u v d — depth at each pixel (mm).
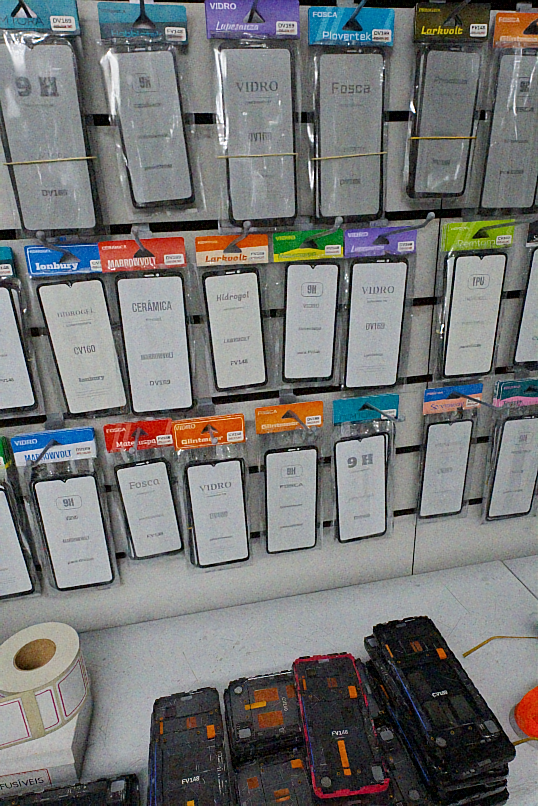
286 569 755
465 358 660
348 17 510
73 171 498
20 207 500
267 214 549
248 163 528
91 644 701
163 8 480
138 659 675
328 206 570
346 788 467
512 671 638
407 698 532
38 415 621
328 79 526
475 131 587
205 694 565
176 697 561
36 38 458
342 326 639
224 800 460
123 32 480
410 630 621
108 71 488
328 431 687
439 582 787
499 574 799
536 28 561
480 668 643
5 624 694
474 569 811
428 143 554
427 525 778
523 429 721
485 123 586
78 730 538
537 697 544
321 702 547
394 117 581
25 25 451
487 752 491
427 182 568
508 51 552
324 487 717
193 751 507
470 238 605
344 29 524
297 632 707
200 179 548
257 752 528
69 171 497
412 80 555
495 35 544
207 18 477
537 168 604
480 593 763
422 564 804
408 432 713
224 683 637
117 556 710
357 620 723
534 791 510
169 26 486
